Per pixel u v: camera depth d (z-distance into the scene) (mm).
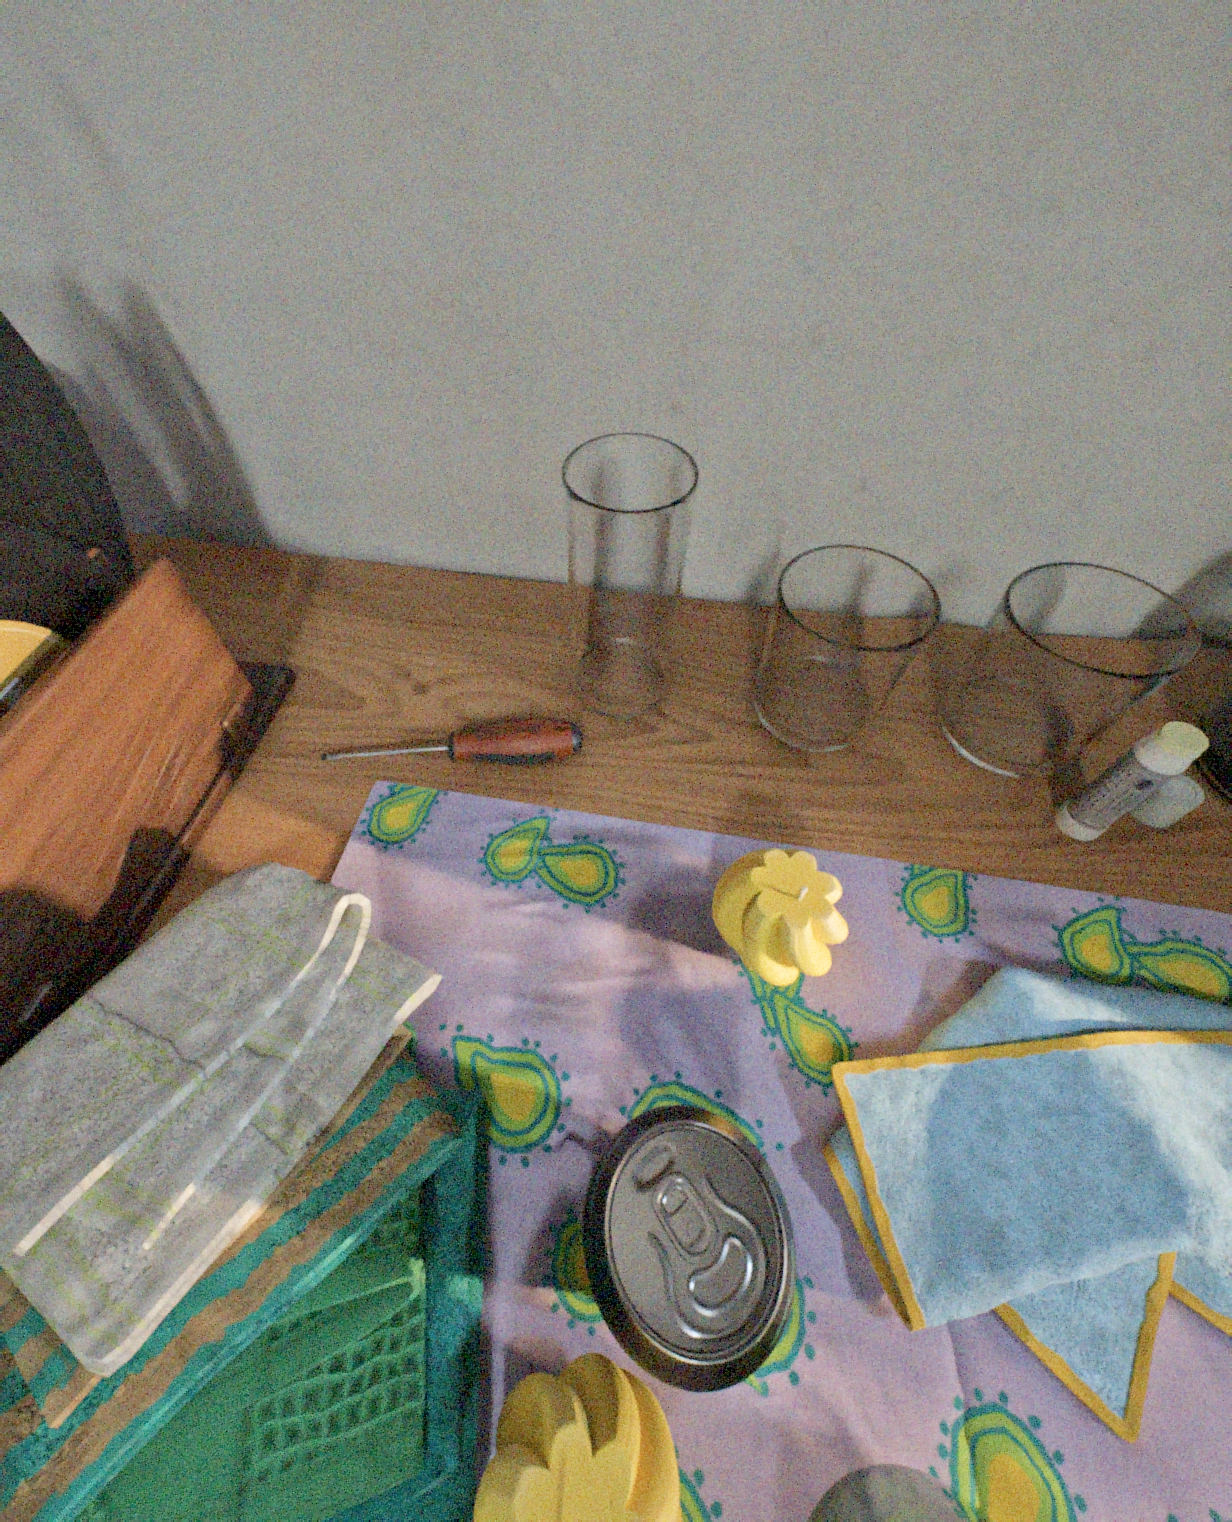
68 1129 238
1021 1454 232
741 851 356
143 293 395
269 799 376
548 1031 302
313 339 396
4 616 269
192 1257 213
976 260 319
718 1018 306
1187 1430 237
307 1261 222
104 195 361
